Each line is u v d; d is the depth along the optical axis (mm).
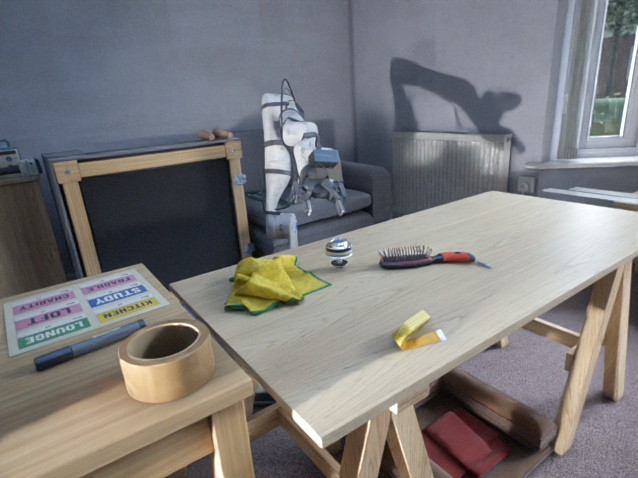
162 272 2203
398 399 573
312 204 2461
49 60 2262
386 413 679
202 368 474
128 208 2033
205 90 2771
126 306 681
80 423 433
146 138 2631
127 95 2515
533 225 1197
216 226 2317
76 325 631
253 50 2895
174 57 2616
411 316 758
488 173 2537
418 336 682
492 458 1167
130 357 456
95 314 661
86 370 521
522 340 1781
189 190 2184
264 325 762
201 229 2271
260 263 994
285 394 580
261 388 1473
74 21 2285
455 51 2621
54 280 2118
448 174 2771
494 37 2400
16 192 1944
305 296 862
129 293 729
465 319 736
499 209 1374
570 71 2207
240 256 2492
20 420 443
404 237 1171
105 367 525
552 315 1956
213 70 2771
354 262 1020
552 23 2141
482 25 2441
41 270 2075
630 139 2374
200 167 2189
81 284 782
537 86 2275
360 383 591
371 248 1105
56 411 453
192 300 879
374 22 3098
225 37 2766
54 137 2355
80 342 554
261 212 2398
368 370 618
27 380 509
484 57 2478
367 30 3173
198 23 2650
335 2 3173
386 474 1169
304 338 712
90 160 1930
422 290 854
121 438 410
